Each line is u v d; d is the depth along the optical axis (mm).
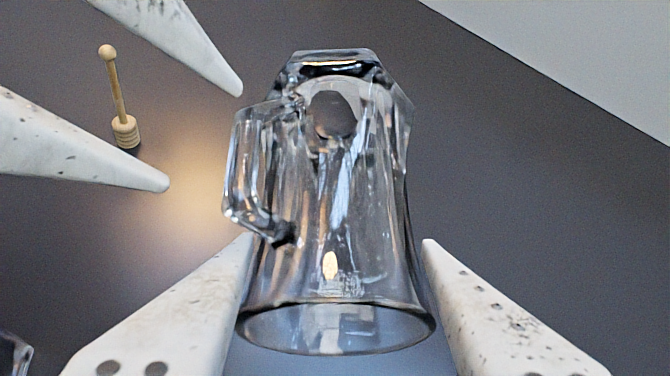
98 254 394
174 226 420
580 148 569
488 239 471
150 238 410
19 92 474
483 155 535
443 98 578
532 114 589
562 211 508
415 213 473
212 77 142
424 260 160
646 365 424
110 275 386
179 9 130
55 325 358
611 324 441
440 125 550
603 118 608
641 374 418
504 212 494
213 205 439
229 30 580
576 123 594
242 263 143
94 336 359
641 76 570
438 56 622
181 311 115
